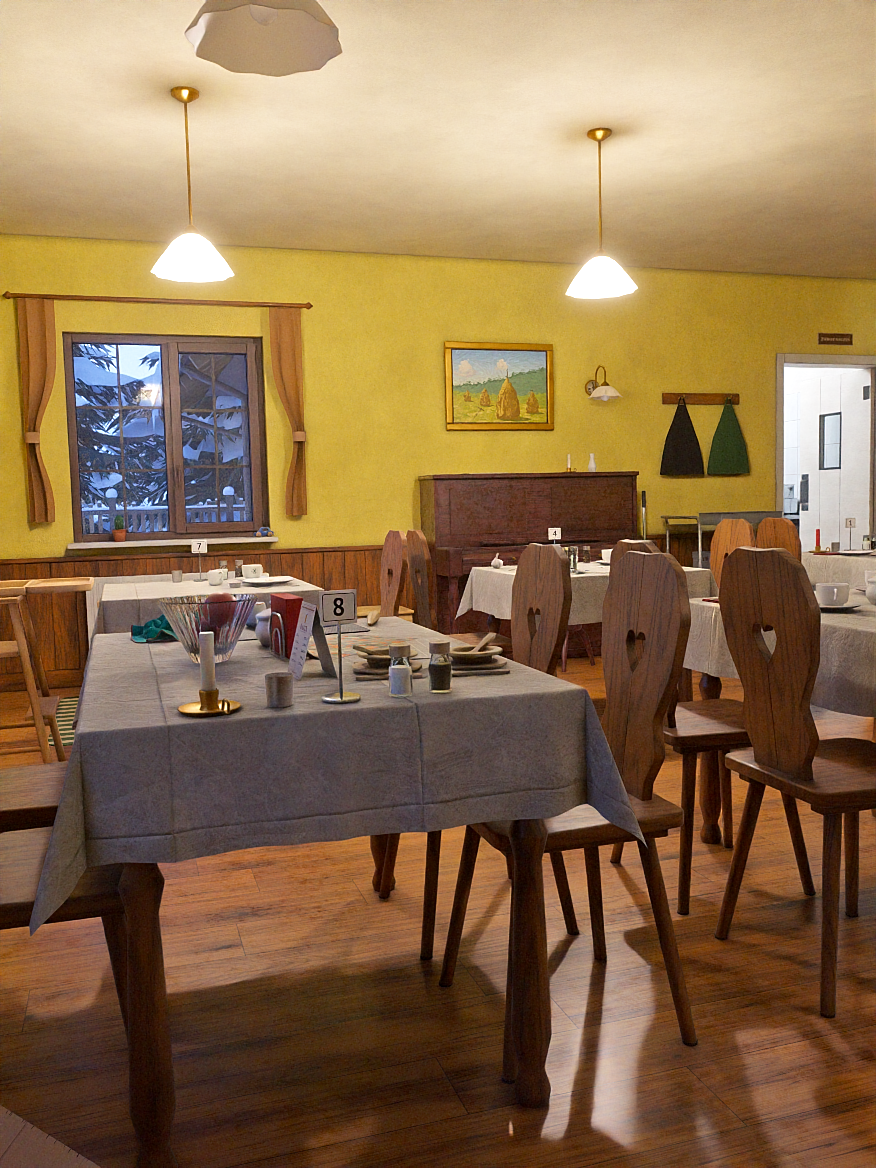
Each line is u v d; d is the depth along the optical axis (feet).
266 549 20.998
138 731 4.768
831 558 16.275
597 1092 5.903
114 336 20.094
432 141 14.801
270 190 16.898
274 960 7.729
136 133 14.193
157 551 20.411
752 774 7.359
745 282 24.108
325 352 21.158
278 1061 6.319
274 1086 6.048
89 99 12.982
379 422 21.622
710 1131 5.514
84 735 4.699
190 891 9.168
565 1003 6.956
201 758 4.842
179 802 4.801
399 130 14.332
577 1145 5.423
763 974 7.303
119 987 5.402
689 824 8.447
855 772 7.122
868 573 10.092
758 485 24.630
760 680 7.240
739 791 11.833
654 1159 5.293
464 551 20.826
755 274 24.175
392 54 11.905
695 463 23.779
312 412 21.166
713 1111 5.693
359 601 21.714
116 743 4.734
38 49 11.546
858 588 10.252
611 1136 5.493
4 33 11.141
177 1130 5.643
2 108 13.199
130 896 4.981
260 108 13.415
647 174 16.562
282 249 20.733
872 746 7.838
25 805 6.831
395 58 12.014
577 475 21.734
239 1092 5.995
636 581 6.863
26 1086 6.114
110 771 4.722
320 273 21.006
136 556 20.199
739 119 14.242
